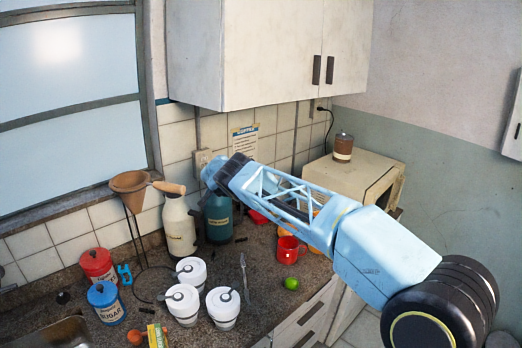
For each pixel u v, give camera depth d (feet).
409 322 0.708
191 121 3.135
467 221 3.771
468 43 3.003
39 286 2.260
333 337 4.442
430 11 3.240
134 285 2.693
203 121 3.257
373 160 4.190
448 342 0.588
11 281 2.029
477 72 3.053
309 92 2.790
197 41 2.098
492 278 0.707
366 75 3.614
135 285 2.695
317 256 3.264
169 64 2.551
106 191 2.692
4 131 1.857
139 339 2.020
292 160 4.850
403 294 0.752
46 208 2.306
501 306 3.430
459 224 3.895
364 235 0.930
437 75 3.543
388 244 0.892
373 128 4.696
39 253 2.233
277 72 2.358
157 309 2.442
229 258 3.206
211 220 3.248
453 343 0.577
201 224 2.940
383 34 3.959
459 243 3.954
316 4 2.390
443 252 4.226
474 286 0.665
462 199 3.770
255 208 1.694
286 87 2.511
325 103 5.019
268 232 3.698
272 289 2.780
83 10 2.004
